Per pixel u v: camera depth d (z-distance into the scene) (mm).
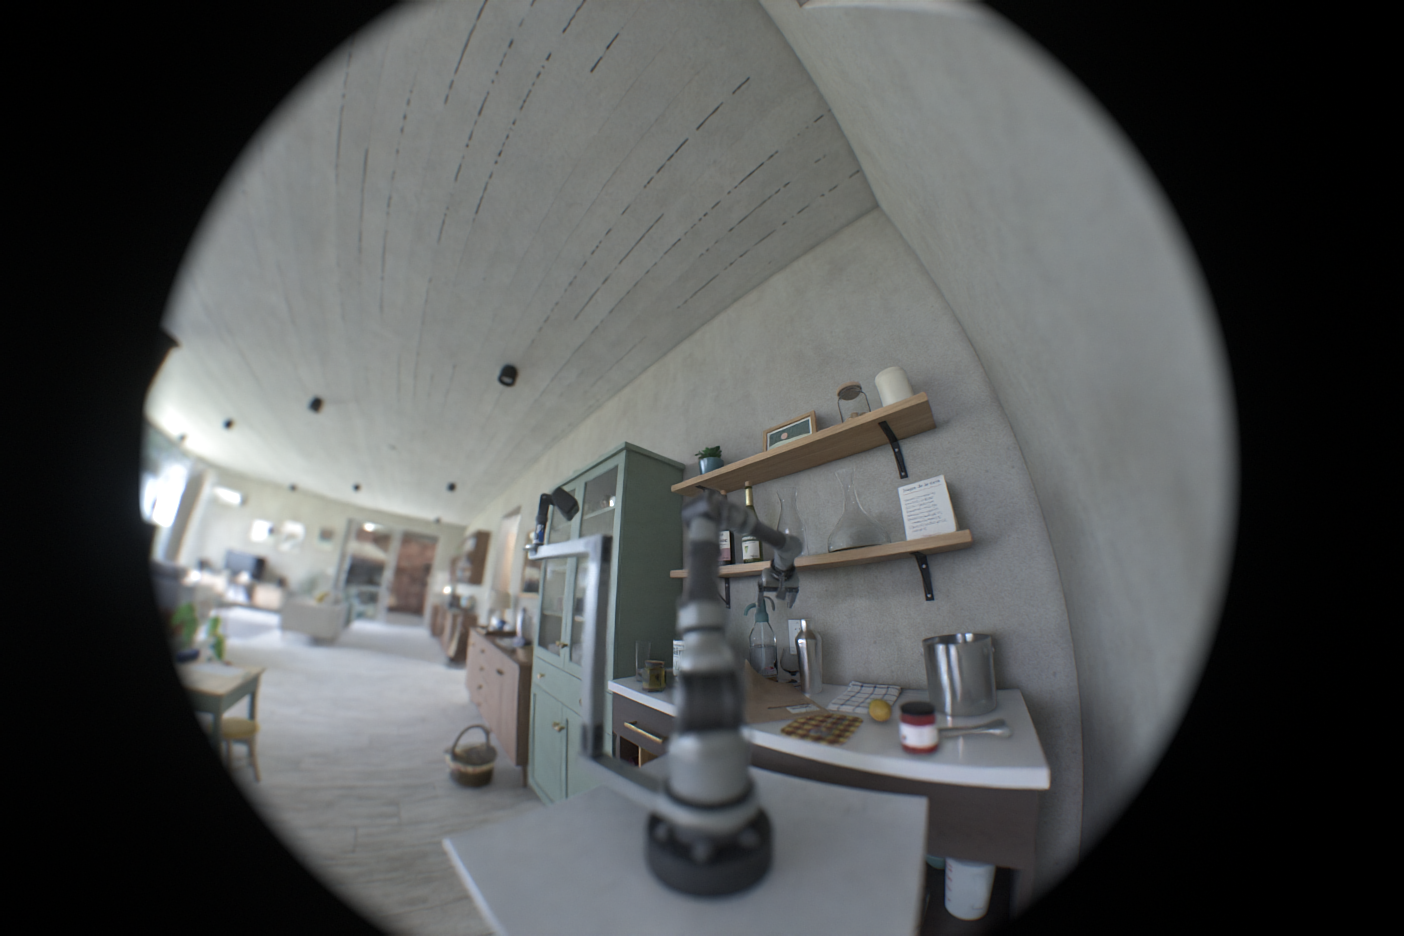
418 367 2164
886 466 966
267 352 1673
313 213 944
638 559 1351
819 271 1377
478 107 790
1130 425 207
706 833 273
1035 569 598
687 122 939
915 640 765
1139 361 167
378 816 867
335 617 3433
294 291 1295
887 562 887
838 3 277
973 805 302
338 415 2675
